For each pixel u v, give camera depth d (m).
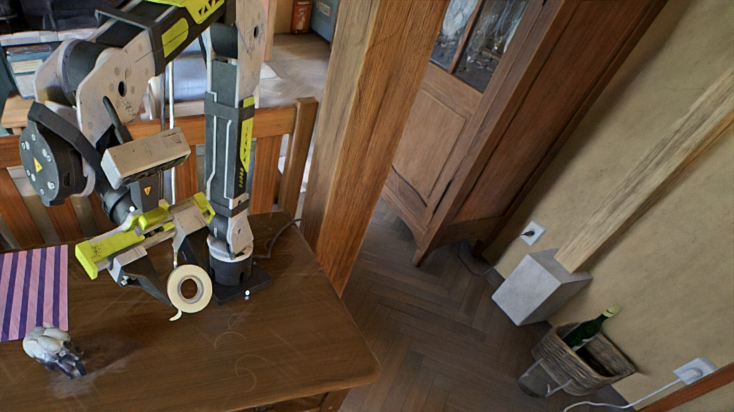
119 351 0.689
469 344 1.687
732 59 1.086
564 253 1.566
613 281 1.474
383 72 0.778
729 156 1.127
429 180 1.772
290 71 3.688
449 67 1.623
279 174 1.338
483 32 1.761
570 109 1.423
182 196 1.142
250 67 0.479
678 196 1.250
